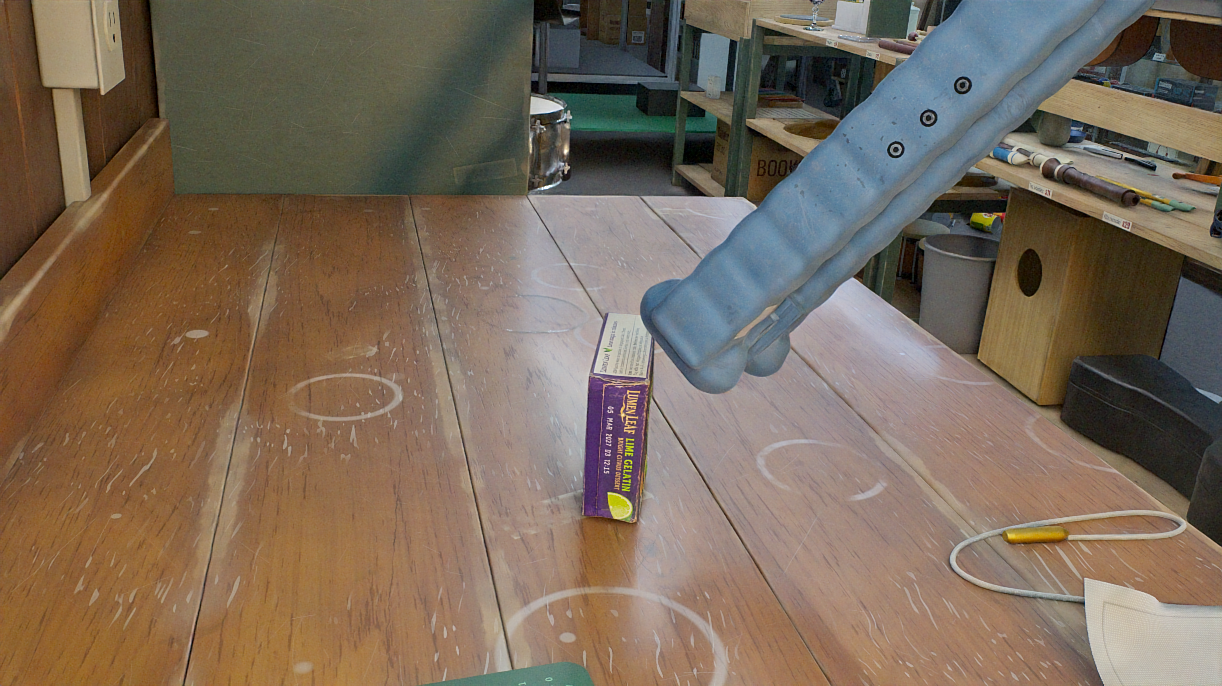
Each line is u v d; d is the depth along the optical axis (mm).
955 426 626
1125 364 2483
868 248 492
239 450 546
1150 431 2324
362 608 429
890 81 402
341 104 1069
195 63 1025
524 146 1125
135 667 388
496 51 1084
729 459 569
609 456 490
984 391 677
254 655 398
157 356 650
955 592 465
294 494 509
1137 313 2580
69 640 400
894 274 3097
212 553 459
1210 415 2235
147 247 849
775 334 504
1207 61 2357
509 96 1103
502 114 1108
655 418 611
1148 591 475
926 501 539
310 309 741
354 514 495
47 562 445
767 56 9746
